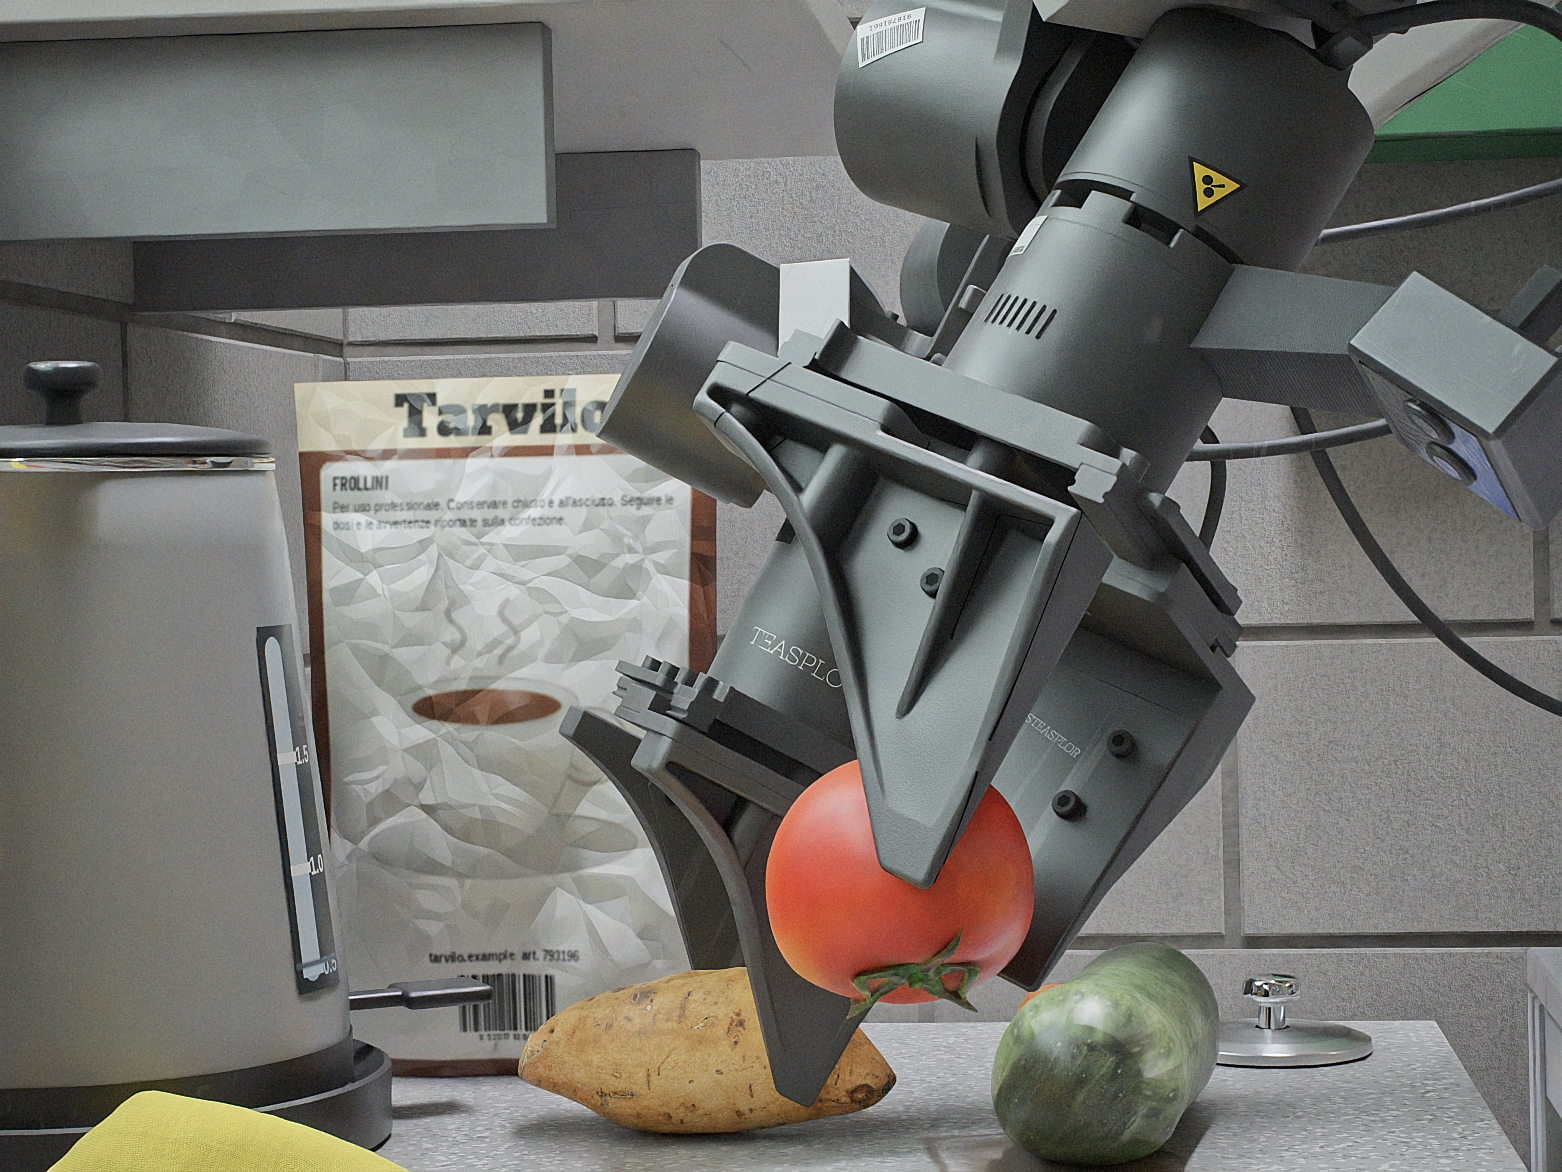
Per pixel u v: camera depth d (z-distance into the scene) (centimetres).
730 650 96.6
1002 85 72.2
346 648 109.1
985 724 62.9
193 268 164.4
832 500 66.1
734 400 68.1
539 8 114.7
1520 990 203.2
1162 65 69.9
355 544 109.2
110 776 91.3
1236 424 204.1
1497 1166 90.7
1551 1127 125.3
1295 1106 100.0
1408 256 202.5
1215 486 98.1
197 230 119.4
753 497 96.3
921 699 64.3
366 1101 95.7
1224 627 70.0
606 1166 93.4
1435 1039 111.5
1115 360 67.6
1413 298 65.2
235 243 164.2
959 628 64.6
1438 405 63.9
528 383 109.7
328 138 118.7
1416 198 202.4
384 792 108.1
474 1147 96.6
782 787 92.0
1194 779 69.8
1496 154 198.9
